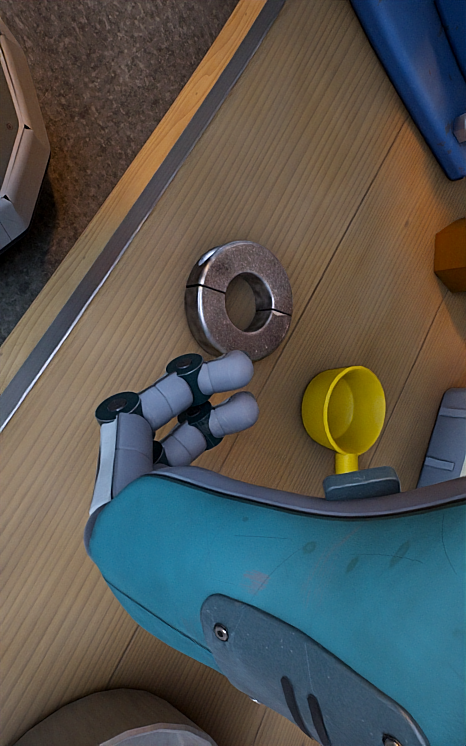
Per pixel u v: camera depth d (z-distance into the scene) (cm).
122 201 94.8
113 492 13.0
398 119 32.5
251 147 26.0
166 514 10.2
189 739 24.0
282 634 8.1
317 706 7.8
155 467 16.7
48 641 21.4
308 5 27.6
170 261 23.6
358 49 30.0
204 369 17.5
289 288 26.0
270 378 27.6
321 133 28.8
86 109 109.9
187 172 24.0
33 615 21.0
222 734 27.0
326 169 29.2
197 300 23.0
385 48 30.0
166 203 23.4
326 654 7.6
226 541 9.3
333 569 8.1
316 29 28.1
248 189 26.0
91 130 110.7
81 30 108.9
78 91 108.8
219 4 127.7
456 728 6.5
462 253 33.9
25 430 20.3
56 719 20.7
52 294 88.3
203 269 23.1
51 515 21.1
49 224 106.6
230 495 10.2
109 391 22.2
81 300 22.8
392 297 33.3
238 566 8.9
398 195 33.0
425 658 6.7
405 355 34.5
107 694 22.0
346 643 7.5
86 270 91.5
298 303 28.5
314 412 27.3
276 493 10.2
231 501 10.0
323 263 29.5
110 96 112.8
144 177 97.1
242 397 18.2
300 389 29.0
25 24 102.9
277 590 8.4
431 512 7.5
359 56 30.1
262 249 24.8
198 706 26.0
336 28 28.9
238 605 8.6
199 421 17.9
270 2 29.7
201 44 125.3
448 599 6.6
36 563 20.9
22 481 20.4
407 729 6.8
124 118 114.9
